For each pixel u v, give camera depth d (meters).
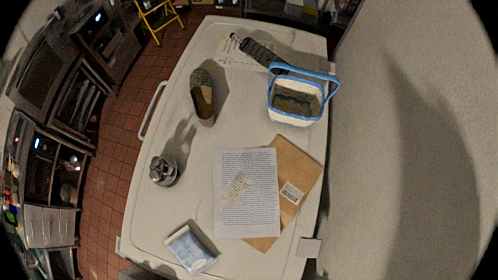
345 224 0.501
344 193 0.572
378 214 0.362
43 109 0.657
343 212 0.539
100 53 1.159
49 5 0.445
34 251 0.444
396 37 0.357
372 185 0.426
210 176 0.590
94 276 0.996
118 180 1.360
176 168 0.547
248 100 0.681
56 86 0.744
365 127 0.527
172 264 0.488
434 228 0.172
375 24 0.469
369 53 0.528
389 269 0.240
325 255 0.547
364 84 0.562
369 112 0.513
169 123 0.638
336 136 0.752
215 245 0.522
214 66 0.724
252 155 0.614
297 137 0.646
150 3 1.413
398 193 0.312
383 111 0.434
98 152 1.419
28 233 0.364
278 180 0.590
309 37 0.818
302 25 2.054
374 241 0.336
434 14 0.171
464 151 0.142
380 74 0.459
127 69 1.586
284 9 1.818
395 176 0.339
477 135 0.109
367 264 0.321
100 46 1.214
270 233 0.535
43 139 0.701
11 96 0.276
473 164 0.114
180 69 0.714
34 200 0.578
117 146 1.453
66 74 0.850
